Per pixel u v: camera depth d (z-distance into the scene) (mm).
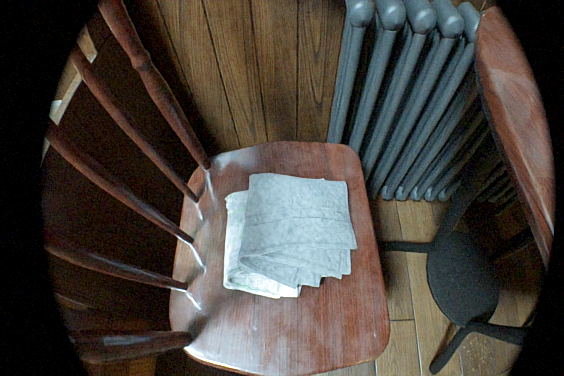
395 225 941
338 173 498
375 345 361
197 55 551
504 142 191
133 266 281
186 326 369
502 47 242
